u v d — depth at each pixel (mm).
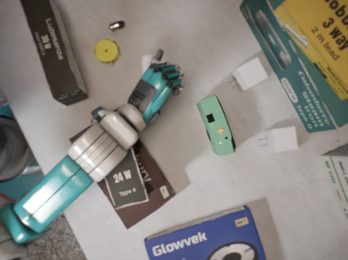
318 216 960
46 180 635
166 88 645
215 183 947
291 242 953
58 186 635
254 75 933
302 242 955
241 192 950
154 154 941
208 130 904
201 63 955
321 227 959
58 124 929
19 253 651
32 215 649
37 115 927
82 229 924
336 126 816
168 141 944
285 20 790
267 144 944
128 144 637
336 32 773
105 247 926
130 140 636
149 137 941
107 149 621
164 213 937
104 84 939
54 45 787
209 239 904
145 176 896
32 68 930
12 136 1068
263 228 950
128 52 945
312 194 961
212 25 960
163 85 648
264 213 952
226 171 950
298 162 961
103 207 929
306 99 878
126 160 800
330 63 770
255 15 900
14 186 1511
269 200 954
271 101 962
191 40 955
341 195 923
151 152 940
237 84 954
